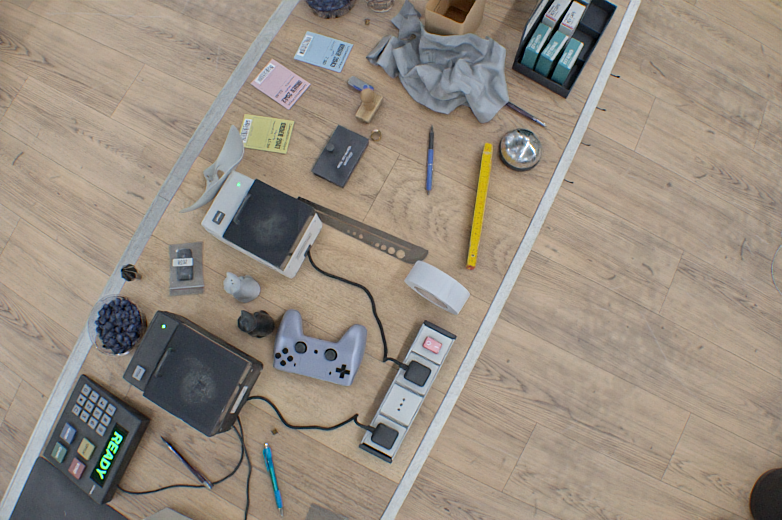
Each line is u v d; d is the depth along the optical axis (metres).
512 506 1.796
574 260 1.963
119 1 2.206
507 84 1.210
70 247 1.986
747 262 1.955
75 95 2.116
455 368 1.090
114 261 1.974
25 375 1.888
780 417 1.836
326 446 1.061
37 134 2.084
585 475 1.813
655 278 1.947
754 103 2.088
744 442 1.822
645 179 2.022
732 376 1.871
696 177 2.023
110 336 1.072
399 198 1.159
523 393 1.873
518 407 1.864
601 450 1.829
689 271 1.951
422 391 1.038
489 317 1.109
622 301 1.932
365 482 1.046
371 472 1.050
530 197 1.158
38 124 2.093
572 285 1.945
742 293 1.932
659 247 1.970
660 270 1.953
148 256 1.139
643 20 2.162
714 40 2.146
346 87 1.211
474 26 1.198
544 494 1.802
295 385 1.085
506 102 1.171
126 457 1.021
